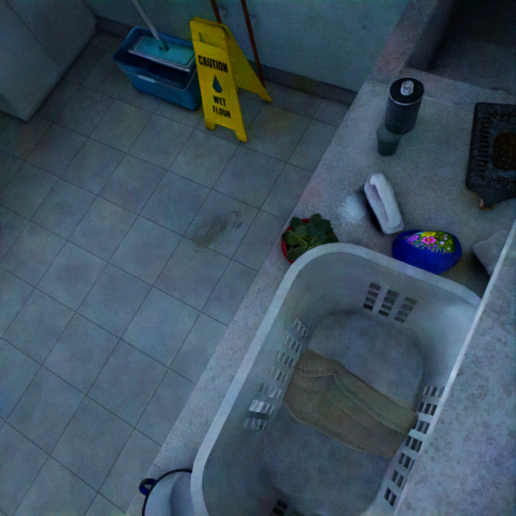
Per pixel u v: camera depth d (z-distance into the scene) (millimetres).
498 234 834
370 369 858
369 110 1065
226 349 929
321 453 823
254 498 730
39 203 2324
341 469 808
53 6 2326
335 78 2041
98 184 2294
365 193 957
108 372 1931
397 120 970
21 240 2263
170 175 2229
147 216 2170
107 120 2434
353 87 2036
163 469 870
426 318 765
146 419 1830
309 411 811
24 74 2342
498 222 914
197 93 2266
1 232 2305
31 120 2543
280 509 744
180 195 2176
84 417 1882
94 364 1956
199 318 1938
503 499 388
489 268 842
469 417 414
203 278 2000
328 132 2142
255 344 678
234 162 2184
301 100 2237
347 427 818
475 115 909
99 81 2549
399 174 992
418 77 1071
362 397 819
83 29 2546
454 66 1379
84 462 1817
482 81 1342
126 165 2303
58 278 2143
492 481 394
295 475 819
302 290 753
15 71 2291
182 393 1839
